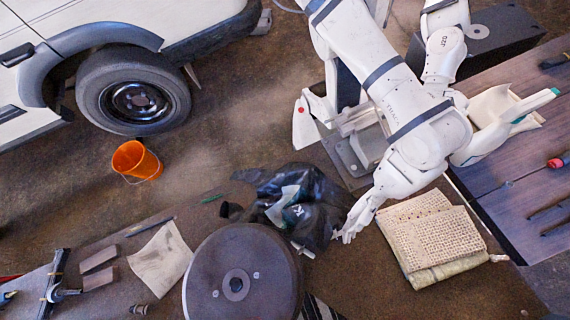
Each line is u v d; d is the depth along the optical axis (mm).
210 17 1416
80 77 1491
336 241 661
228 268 527
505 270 567
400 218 632
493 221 646
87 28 1224
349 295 606
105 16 1221
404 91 412
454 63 577
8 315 755
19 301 767
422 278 566
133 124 1913
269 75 2155
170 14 1322
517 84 784
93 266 752
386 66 418
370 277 613
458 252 566
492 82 803
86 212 1941
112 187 1991
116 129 1864
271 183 727
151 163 1810
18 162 2317
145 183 1945
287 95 2028
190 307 510
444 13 584
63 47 1245
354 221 589
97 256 763
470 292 563
